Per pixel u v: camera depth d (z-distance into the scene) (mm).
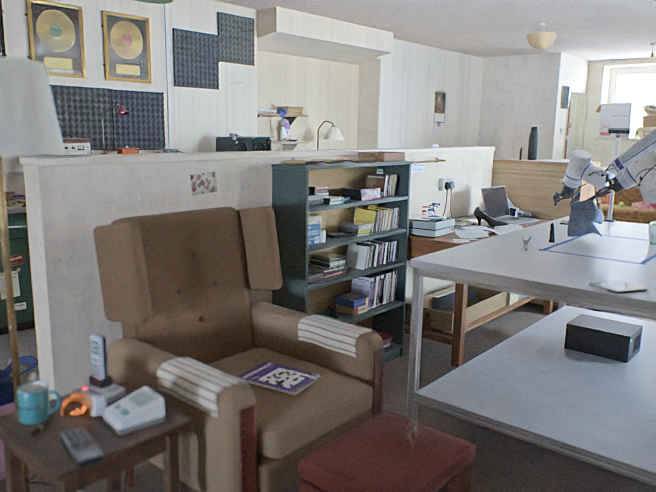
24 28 4490
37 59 4584
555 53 9050
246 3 5829
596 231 3135
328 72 7580
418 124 8635
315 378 2250
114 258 2168
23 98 1754
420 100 8590
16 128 1737
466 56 9389
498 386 2791
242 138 5686
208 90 5815
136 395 1753
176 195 2633
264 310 2665
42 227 2214
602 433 2369
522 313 4716
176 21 5449
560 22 6556
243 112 6178
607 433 2370
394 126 8200
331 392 2162
